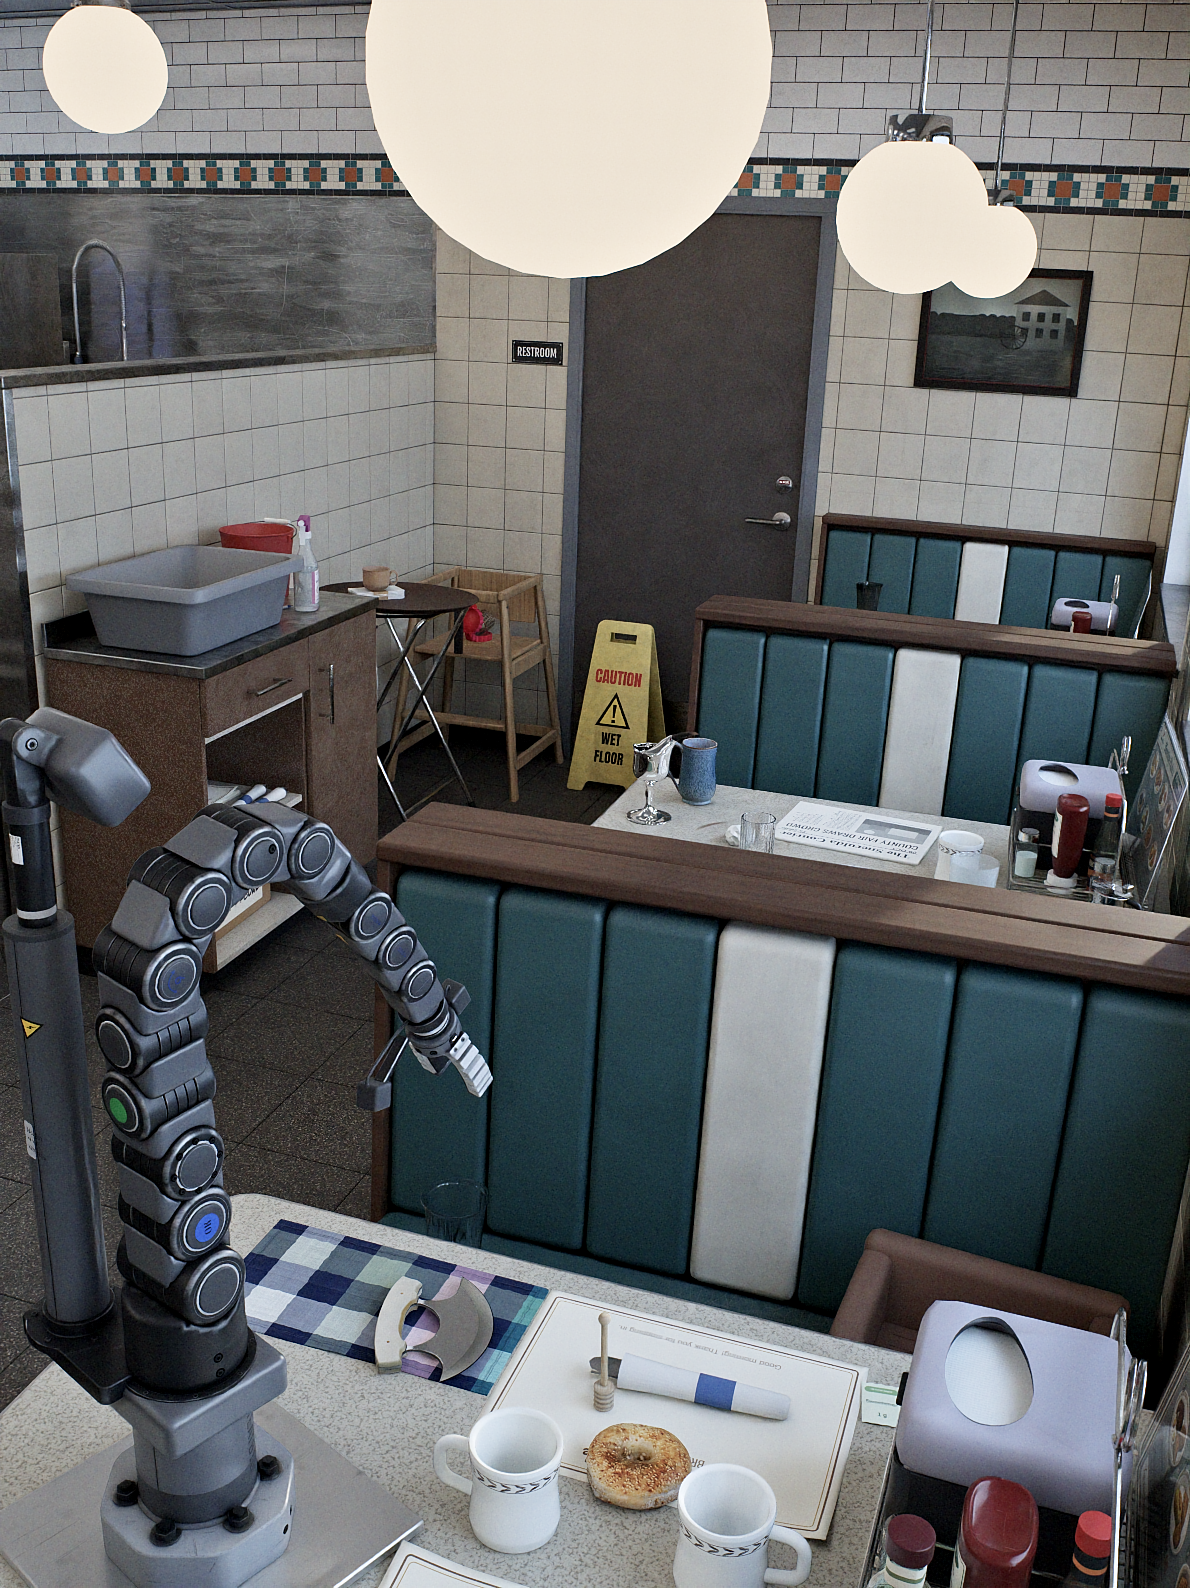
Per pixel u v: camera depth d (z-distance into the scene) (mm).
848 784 3578
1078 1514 1128
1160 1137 1798
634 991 1981
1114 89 4511
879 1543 1223
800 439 5176
